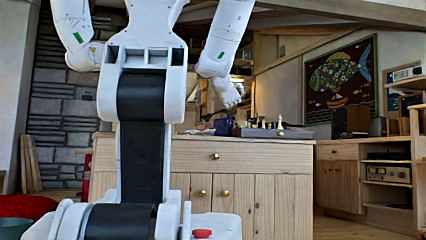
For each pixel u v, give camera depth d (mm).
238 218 1160
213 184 1650
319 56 4478
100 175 1522
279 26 4209
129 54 1063
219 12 1124
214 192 1647
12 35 4465
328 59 4321
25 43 4503
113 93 952
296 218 1740
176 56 1102
